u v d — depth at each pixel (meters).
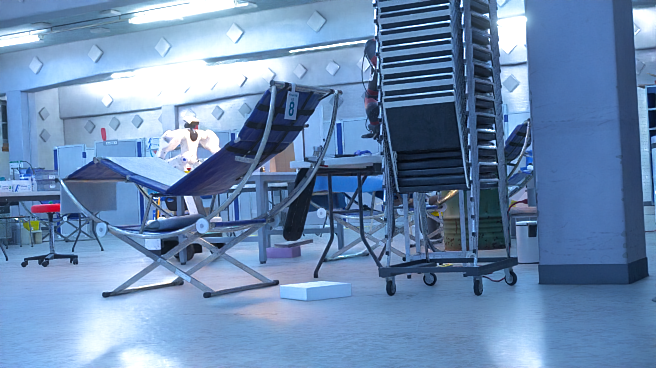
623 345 3.042
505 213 5.110
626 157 4.992
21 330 4.224
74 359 3.320
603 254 4.947
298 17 18.653
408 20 4.781
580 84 4.995
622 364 2.723
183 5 18.192
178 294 5.570
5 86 22.500
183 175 5.986
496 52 5.119
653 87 16.014
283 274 6.687
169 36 20.167
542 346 3.101
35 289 6.461
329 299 4.875
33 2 14.450
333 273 6.552
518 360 2.869
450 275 5.930
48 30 20.011
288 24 18.764
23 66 22.212
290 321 4.067
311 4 18.510
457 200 8.370
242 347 3.402
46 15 14.569
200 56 19.786
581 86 4.993
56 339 3.866
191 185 5.499
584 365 2.736
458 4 4.765
